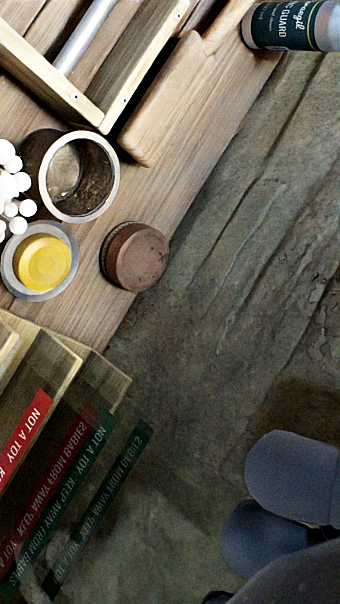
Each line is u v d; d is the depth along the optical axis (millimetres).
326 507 74
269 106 609
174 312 567
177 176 571
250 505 91
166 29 426
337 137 538
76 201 496
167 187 567
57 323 534
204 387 508
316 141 551
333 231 492
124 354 588
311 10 486
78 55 398
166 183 564
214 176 620
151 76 486
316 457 77
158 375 547
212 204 601
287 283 498
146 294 604
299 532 85
